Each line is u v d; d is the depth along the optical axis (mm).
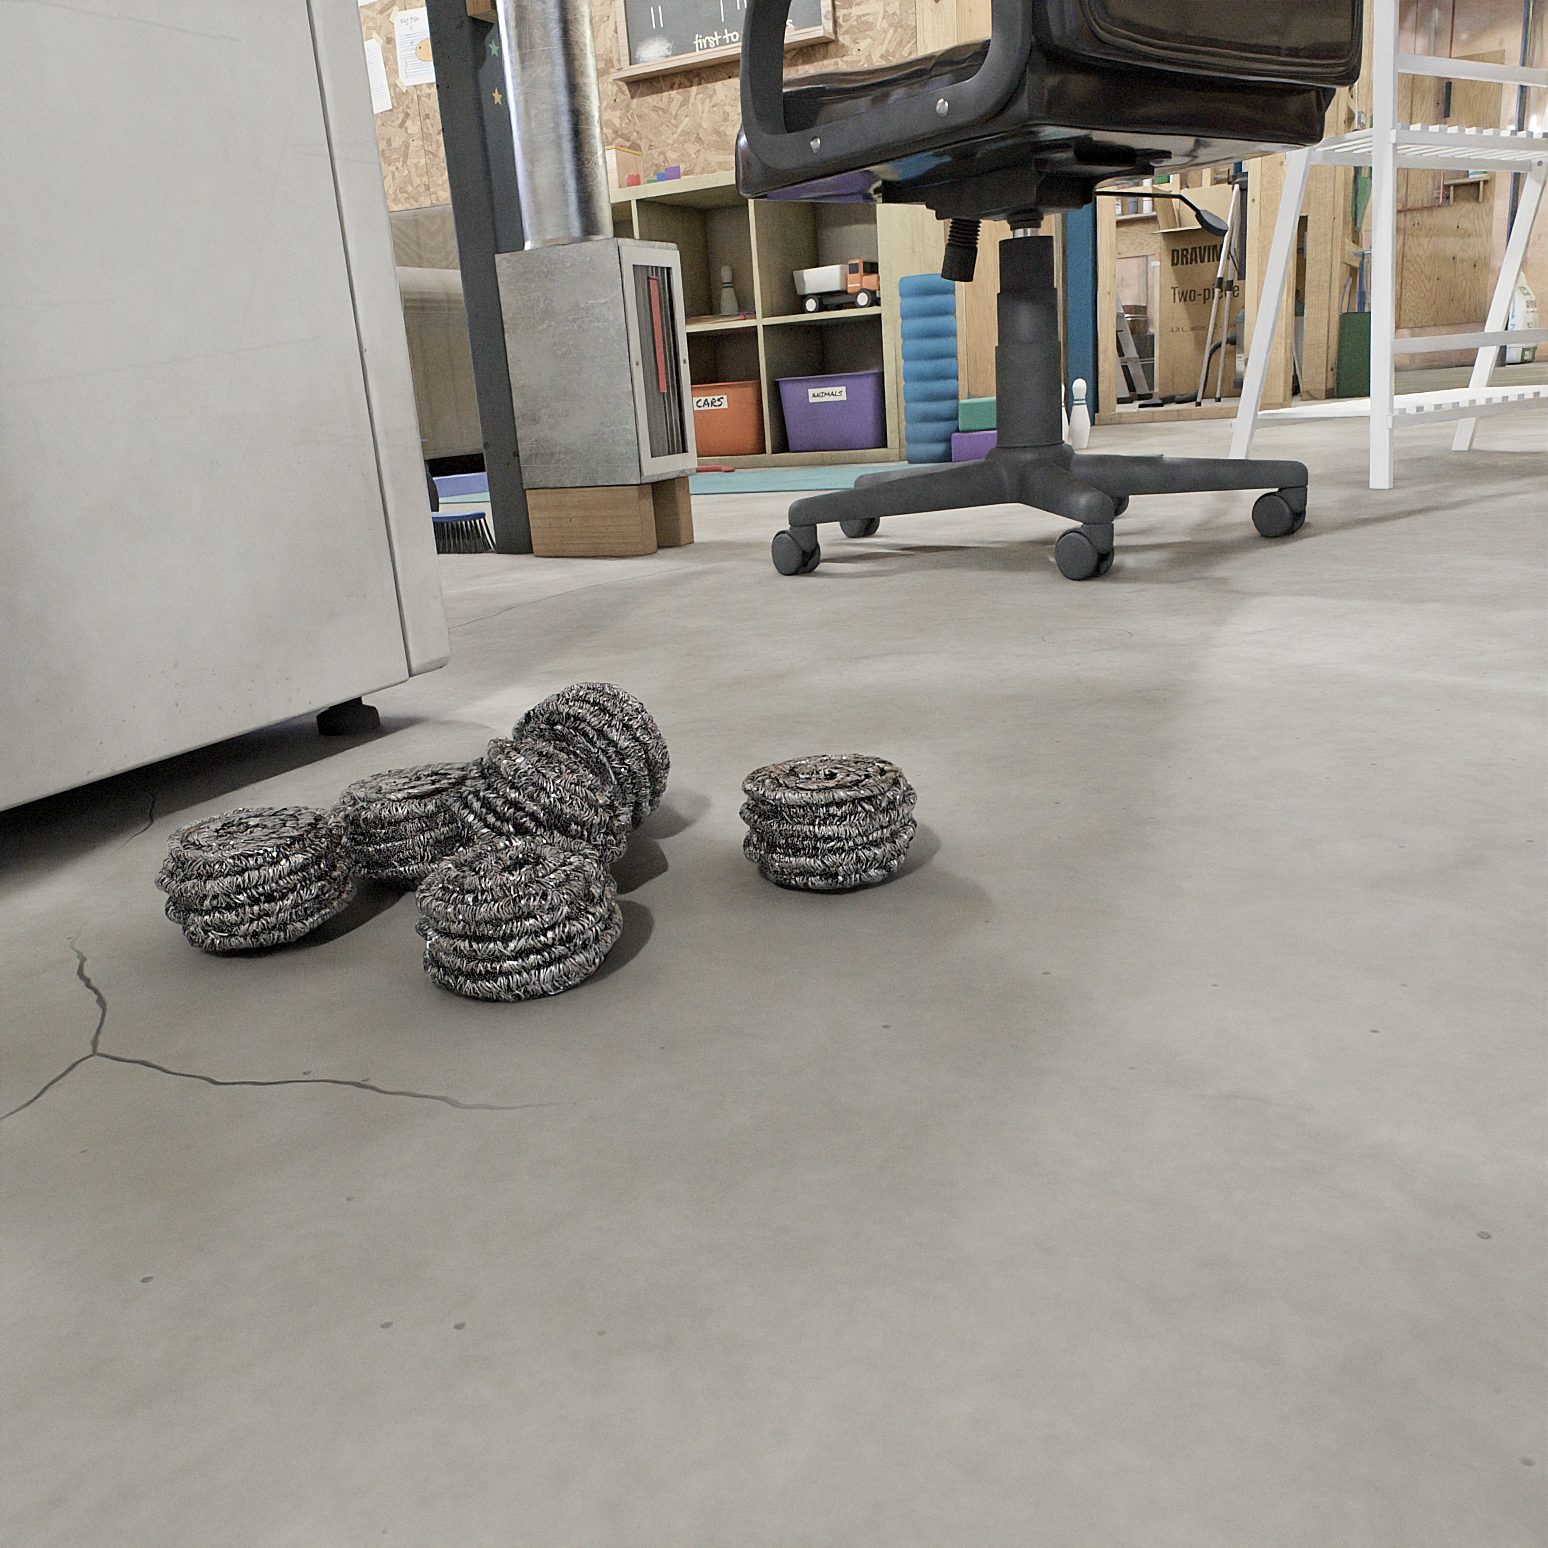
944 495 1612
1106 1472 275
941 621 1232
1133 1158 383
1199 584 1324
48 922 636
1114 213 4581
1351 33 1452
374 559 915
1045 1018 469
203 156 775
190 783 866
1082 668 1000
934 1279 338
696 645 1205
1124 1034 453
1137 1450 280
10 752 698
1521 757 715
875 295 3602
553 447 1917
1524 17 7545
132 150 735
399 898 632
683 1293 340
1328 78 1455
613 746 649
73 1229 387
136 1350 334
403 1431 301
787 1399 302
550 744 628
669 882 626
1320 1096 407
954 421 3397
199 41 767
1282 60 1395
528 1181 394
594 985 522
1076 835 648
